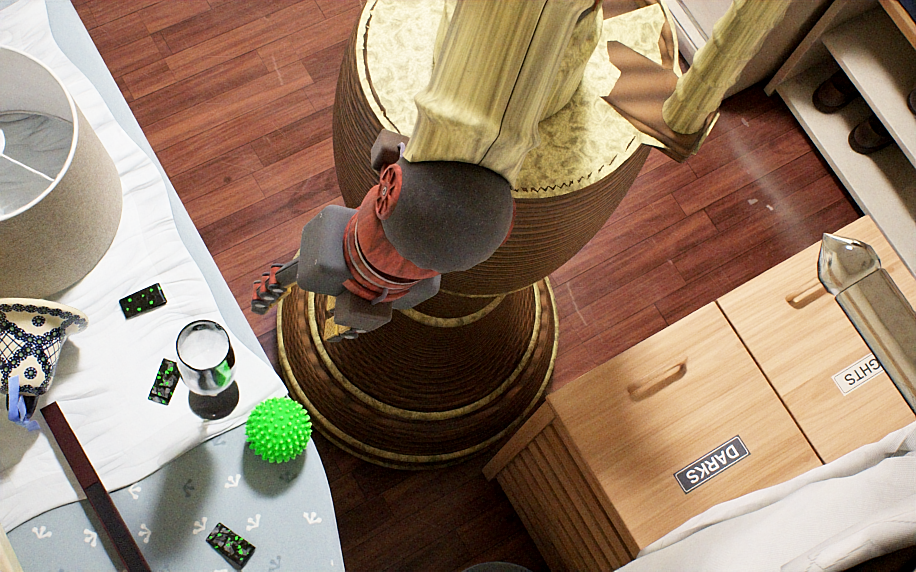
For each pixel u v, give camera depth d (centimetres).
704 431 164.3
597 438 161.7
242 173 233.9
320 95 242.4
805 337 171.5
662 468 161.6
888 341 34.3
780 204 249.1
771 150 253.4
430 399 199.9
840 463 82.0
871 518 52.6
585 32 107.6
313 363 203.3
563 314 233.3
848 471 80.7
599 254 239.0
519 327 205.7
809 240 247.1
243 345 132.1
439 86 65.6
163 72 239.1
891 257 178.2
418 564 212.5
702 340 169.0
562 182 117.7
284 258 229.0
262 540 125.4
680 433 163.7
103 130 138.7
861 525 52.6
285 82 242.3
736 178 249.8
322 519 127.0
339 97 126.3
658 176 247.2
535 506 199.0
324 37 247.3
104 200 128.3
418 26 120.9
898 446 76.4
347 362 200.2
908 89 231.3
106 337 130.4
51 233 120.5
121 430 127.1
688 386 166.3
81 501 124.1
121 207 135.1
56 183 115.4
